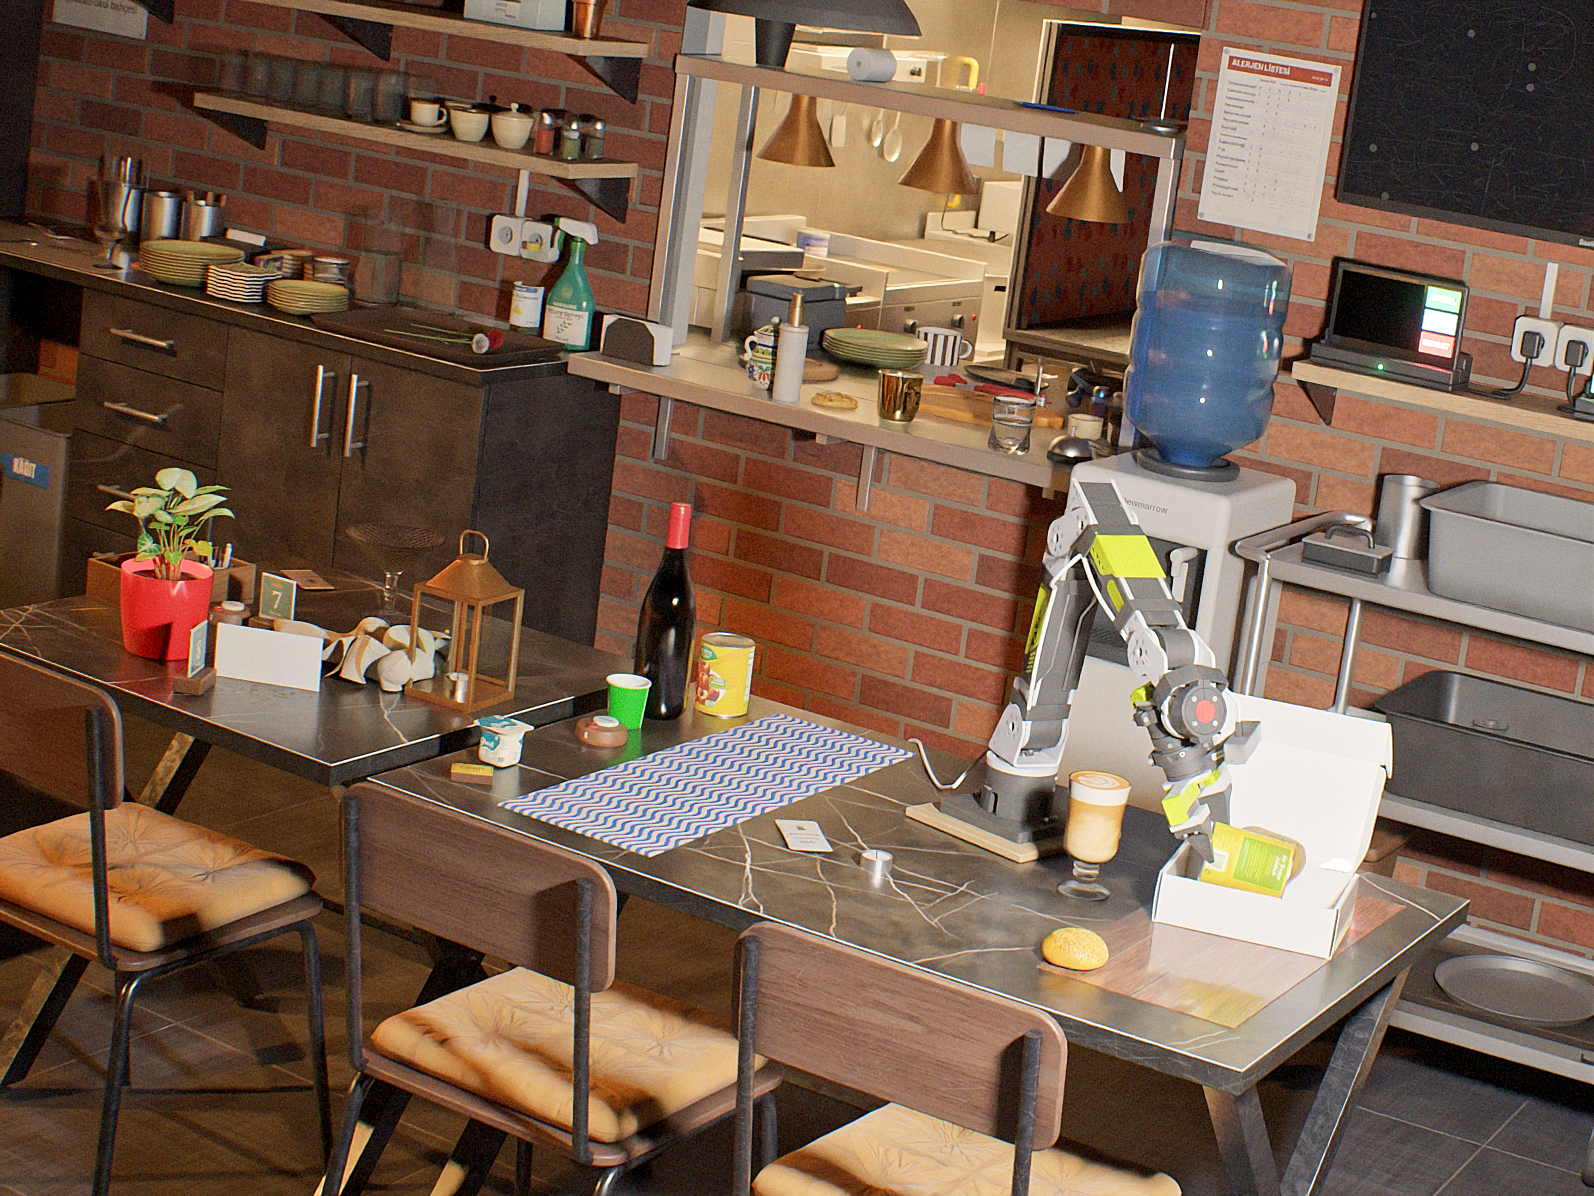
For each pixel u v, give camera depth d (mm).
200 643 3655
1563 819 4536
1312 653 5201
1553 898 5025
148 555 3756
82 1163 3783
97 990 4382
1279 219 5157
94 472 5958
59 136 6583
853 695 5667
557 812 3398
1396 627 5123
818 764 3754
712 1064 3326
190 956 3528
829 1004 2896
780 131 5727
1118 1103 4593
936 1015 2833
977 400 5674
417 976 4676
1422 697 4847
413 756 3591
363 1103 3743
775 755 3766
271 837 5223
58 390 6567
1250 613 4972
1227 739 3268
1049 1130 2796
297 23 6204
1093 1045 2978
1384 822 4919
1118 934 3261
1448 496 4693
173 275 5841
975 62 9528
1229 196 5199
